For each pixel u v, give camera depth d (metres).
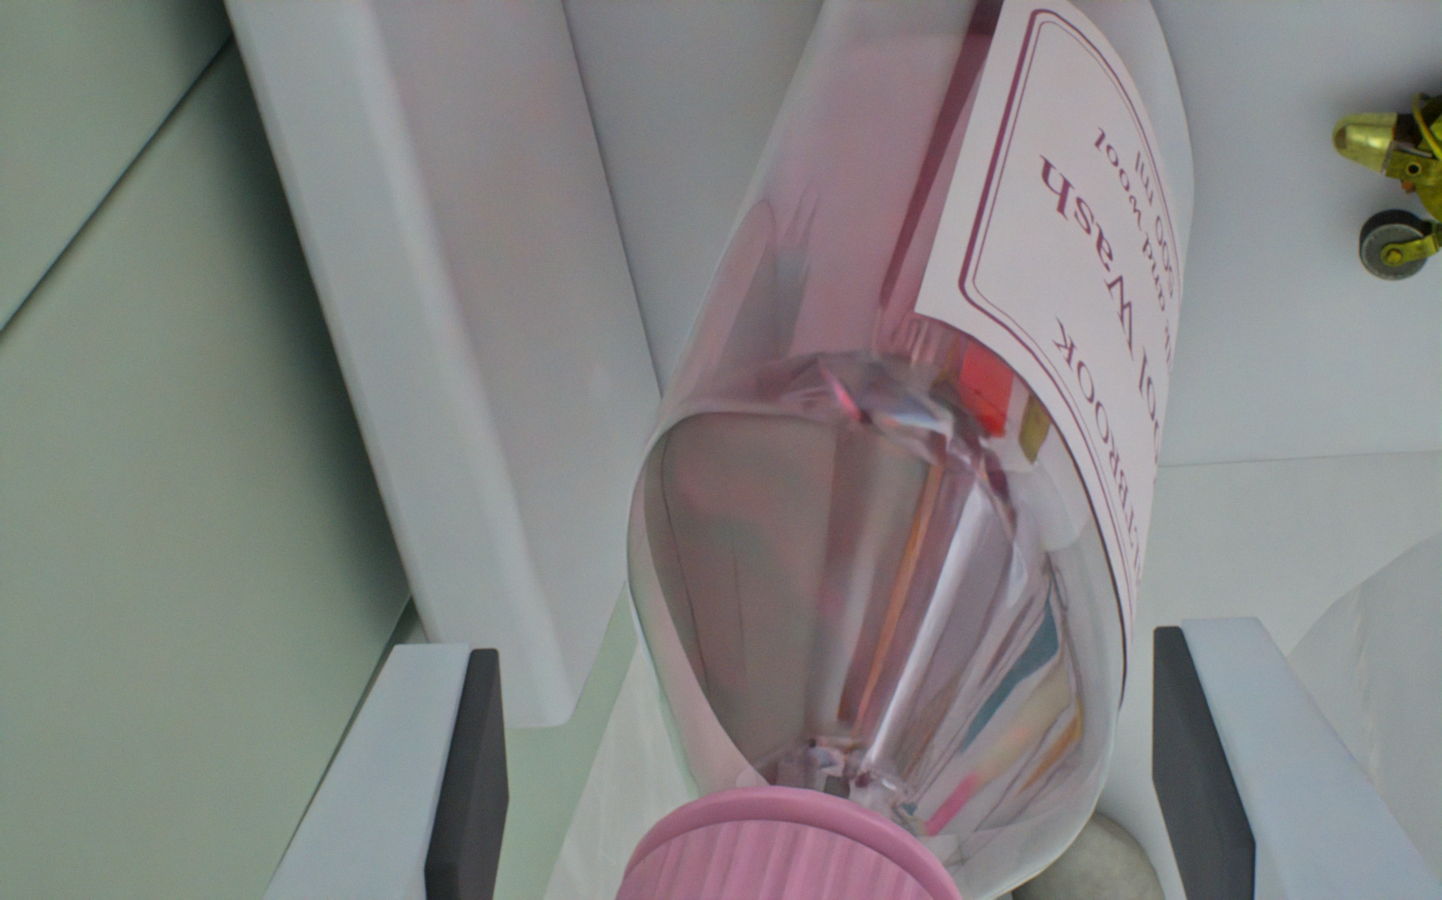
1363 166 0.435
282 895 0.169
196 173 0.392
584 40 0.459
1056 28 0.397
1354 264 0.455
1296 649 0.975
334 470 0.430
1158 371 0.391
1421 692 1.178
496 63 0.423
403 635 0.453
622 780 0.559
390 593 0.447
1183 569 0.785
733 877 0.280
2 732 0.336
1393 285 0.456
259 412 0.407
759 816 0.291
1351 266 0.455
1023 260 0.349
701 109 0.462
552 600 0.431
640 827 0.568
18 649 0.340
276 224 0.416
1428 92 0.437
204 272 0.393
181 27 0.391
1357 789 0.177
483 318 0.411
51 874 0.344
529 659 0.431
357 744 0.189
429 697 0.196
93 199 0.365
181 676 0.379
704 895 0.279
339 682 0.427
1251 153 0.448
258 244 0.410
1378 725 1.121
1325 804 0.175
